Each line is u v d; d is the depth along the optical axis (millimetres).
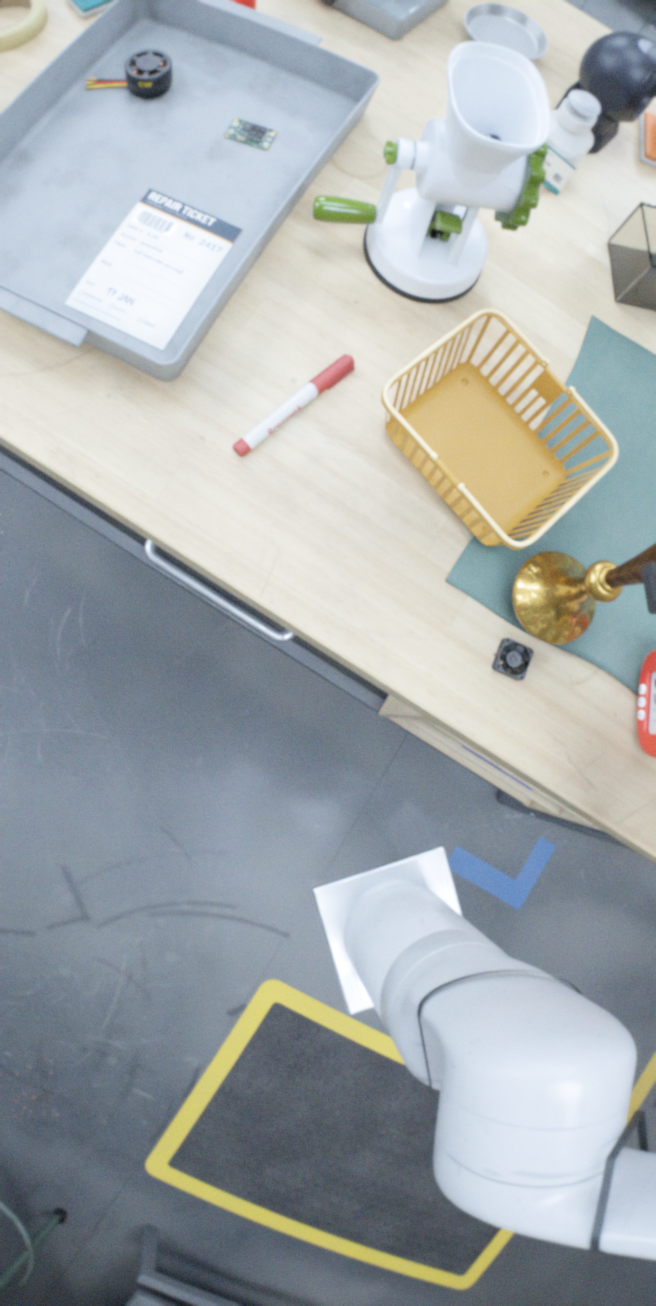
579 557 647
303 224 640
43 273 595
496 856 1493
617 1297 1439
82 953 1352
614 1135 269
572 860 1518
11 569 1398
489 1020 306
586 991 1498
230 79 641
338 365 615
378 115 665
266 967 1404
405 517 628
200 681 1436
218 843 1413
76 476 589
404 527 627
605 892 1523
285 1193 1355
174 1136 1336
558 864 1512
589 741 635
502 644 622
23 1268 1246
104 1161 1310
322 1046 1399
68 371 595
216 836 1414
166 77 605
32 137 604
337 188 649
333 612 611
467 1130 279
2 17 616
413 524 628
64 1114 1309
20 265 593
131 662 1419
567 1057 269
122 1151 1318
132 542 1262
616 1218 242
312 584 611
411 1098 1416
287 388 622
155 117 625
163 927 1381
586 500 654
